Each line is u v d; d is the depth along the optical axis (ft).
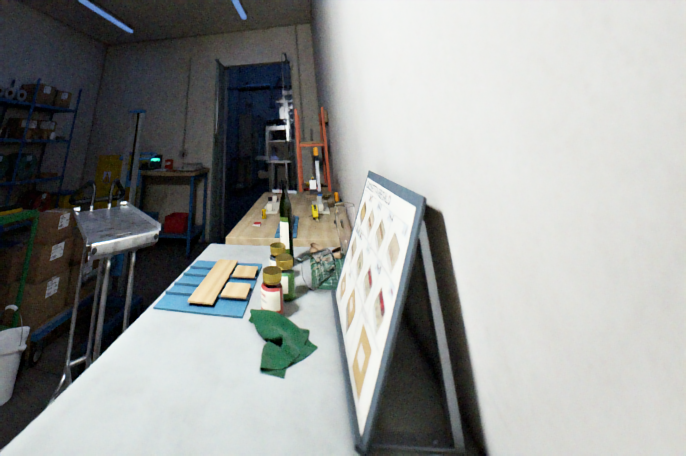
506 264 0.931
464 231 1.201
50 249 6.513
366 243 2.077
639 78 0.509
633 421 0.510
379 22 2.326
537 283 0.793
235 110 46.680
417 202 1.481
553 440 0.726
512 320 0.907
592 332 0.616
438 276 1.490
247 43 16.591
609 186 0.575
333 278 2.794
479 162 1.066
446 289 1.400
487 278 1.045
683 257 0.438
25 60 12.794
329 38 6.497
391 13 2.005
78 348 5.996
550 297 0.745
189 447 1.213
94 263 7.759
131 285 3.578
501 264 0.958
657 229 0.482
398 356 1.719
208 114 15.440
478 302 1.112
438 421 1.270
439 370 1.262
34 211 6.205
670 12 0.453
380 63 2.386
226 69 16.067
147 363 1.734
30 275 6.146
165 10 14.188
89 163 15.762
